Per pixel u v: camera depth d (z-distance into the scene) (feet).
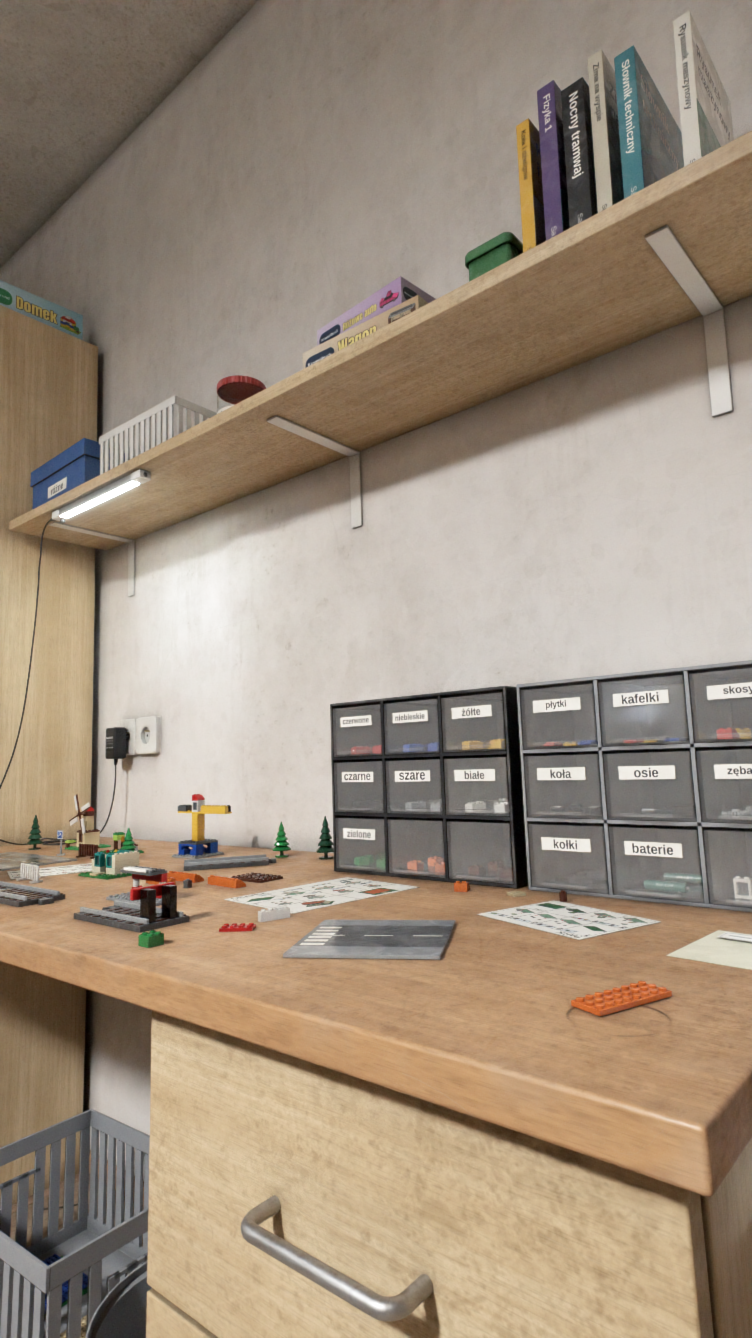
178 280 5.824
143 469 4.553
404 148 4.360
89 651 6.067
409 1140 1.454
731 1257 1.212
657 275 2.880
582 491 3.448
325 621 4.476
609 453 3.377
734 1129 1.107
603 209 2.786
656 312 3.119
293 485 4.762
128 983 1.942
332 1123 1.584
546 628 3.512
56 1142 4.764
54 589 5.902
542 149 2.970
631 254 2.753
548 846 2.792
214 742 5.080
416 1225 1.429
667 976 1.701
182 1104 1.913
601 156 2.810
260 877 3.276
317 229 4.804
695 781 2.470
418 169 4.276
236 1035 1.656
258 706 4.813
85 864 4.077
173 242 5.912
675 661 3.112
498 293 2.949
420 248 4.218
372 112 4.558
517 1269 1.290
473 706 3.057
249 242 5.265
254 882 3.246
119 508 5.218
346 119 4.705
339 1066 1.455
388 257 4.375
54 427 6.059
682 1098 1.108
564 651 3.442
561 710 2.801
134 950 2.116
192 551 5.425
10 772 5.493
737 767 2.390
